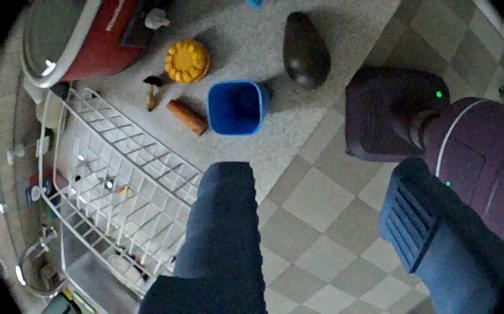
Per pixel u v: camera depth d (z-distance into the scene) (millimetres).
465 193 303
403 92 931
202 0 341
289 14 304
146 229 512
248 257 52
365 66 1117
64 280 544
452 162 358
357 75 994
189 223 75
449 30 922
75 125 445
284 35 305
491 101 331
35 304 773
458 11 860
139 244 501
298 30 285
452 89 1024
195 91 391
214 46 362
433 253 76
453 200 82
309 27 290
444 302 60
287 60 291
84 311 860
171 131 423
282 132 383
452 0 848
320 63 280
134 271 853
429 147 468
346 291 1553
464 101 401
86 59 257
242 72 367
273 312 1762
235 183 83
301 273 1573
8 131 400
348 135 1089
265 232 1524
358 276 1493
